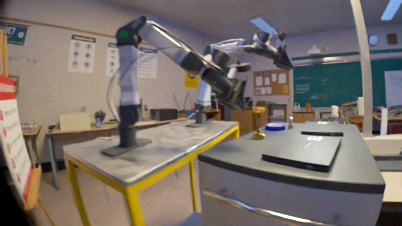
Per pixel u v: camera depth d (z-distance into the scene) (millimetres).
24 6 1260
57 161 1632
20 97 1305
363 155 404
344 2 2676
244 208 367
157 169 372
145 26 502
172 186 1891
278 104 4681
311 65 4463
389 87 3207
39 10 1472
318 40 4361
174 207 1453
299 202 343
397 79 3084
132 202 279
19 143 451
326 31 4224
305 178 343
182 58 533
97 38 2344
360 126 3071
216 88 593
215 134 746
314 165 371
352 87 3797
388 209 419
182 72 3982
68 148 386
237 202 386
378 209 234
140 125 2304
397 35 3075
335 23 3697
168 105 3603
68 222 835
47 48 1649
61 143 1764
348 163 374
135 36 510
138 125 2285
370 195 252
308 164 382
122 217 1145
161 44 524
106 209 1194
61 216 864
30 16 1367
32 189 400
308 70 4510
